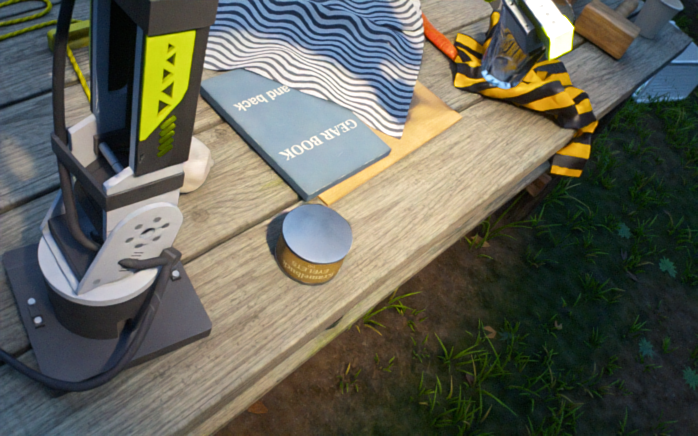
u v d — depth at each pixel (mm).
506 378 1451
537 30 480
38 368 451
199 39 299
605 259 1843
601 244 1883
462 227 1373
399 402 1328
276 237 601
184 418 462
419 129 778
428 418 1323
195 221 584
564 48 477
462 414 1354
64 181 380
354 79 802
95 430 436
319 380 1303
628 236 1948
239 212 608
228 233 588
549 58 482
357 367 1351
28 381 442
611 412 1478
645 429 1474
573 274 1757
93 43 330
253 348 517
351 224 642
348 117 727
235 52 768
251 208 616
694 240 2053
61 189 382
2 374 439
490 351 1489
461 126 817
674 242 2008
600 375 1517
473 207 721
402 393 1344
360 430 1259
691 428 1519
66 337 459
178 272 517
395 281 1213
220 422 931
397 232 655
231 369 499
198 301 513
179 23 278
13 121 594
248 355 511
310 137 684
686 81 2610
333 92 750
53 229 417
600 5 1097
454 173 749
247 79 715
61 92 349
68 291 413
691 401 1579
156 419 455
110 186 349
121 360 425
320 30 854
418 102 815
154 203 388
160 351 480
